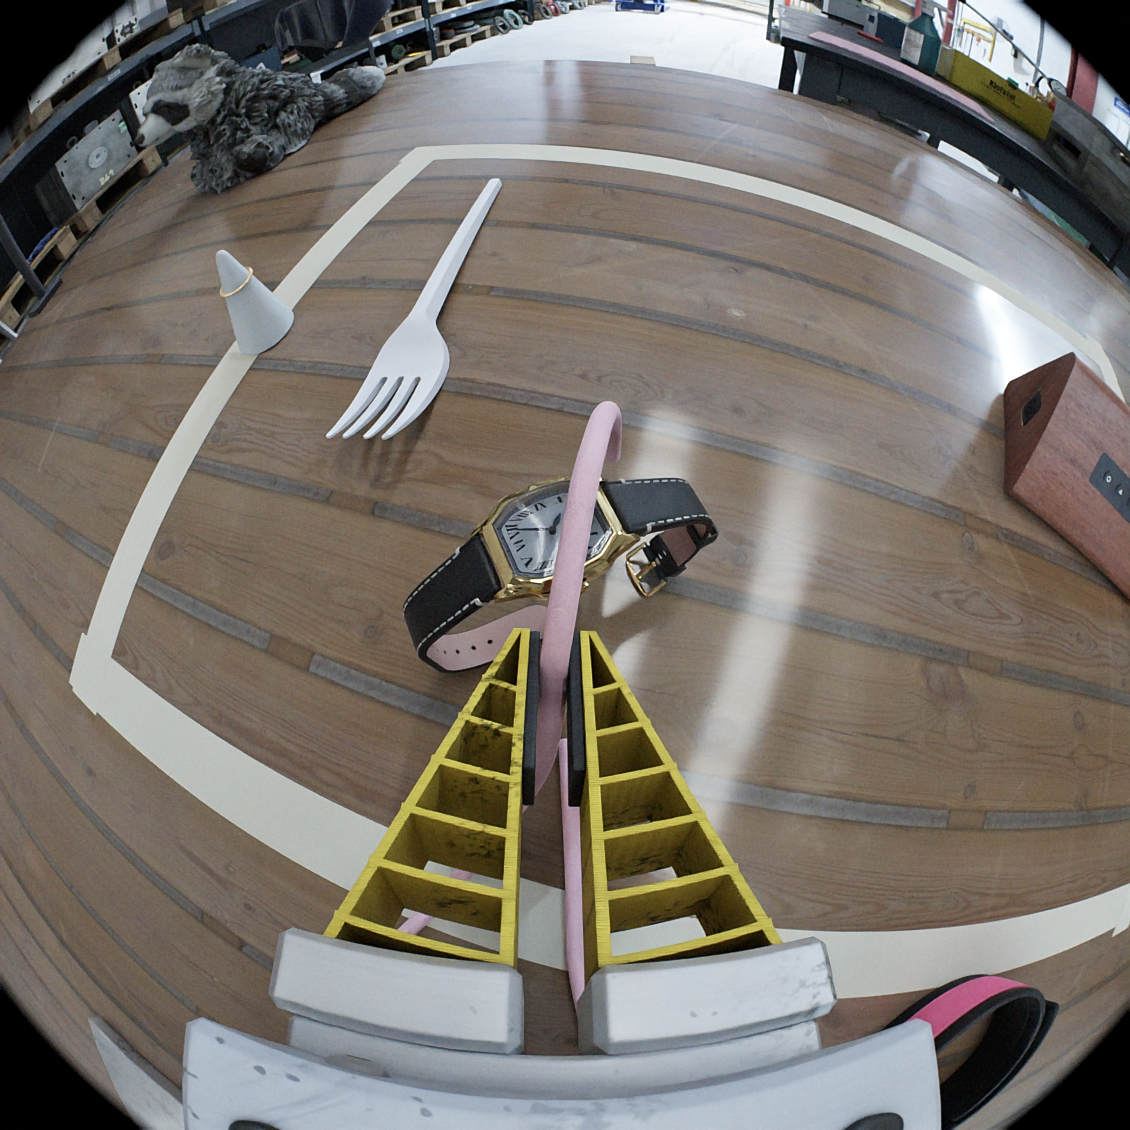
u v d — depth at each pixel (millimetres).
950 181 316
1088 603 161
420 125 337
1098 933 89
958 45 2173
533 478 190
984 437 194
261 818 146
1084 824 121
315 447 201
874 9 969
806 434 195
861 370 208
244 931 128
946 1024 81
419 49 2714
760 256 239
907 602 168
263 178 332
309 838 144
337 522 187
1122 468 133
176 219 333
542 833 146
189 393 222
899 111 443
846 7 1051
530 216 256
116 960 109
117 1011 91
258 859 140
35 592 183
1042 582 167
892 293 231
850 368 208
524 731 81
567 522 94
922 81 382
